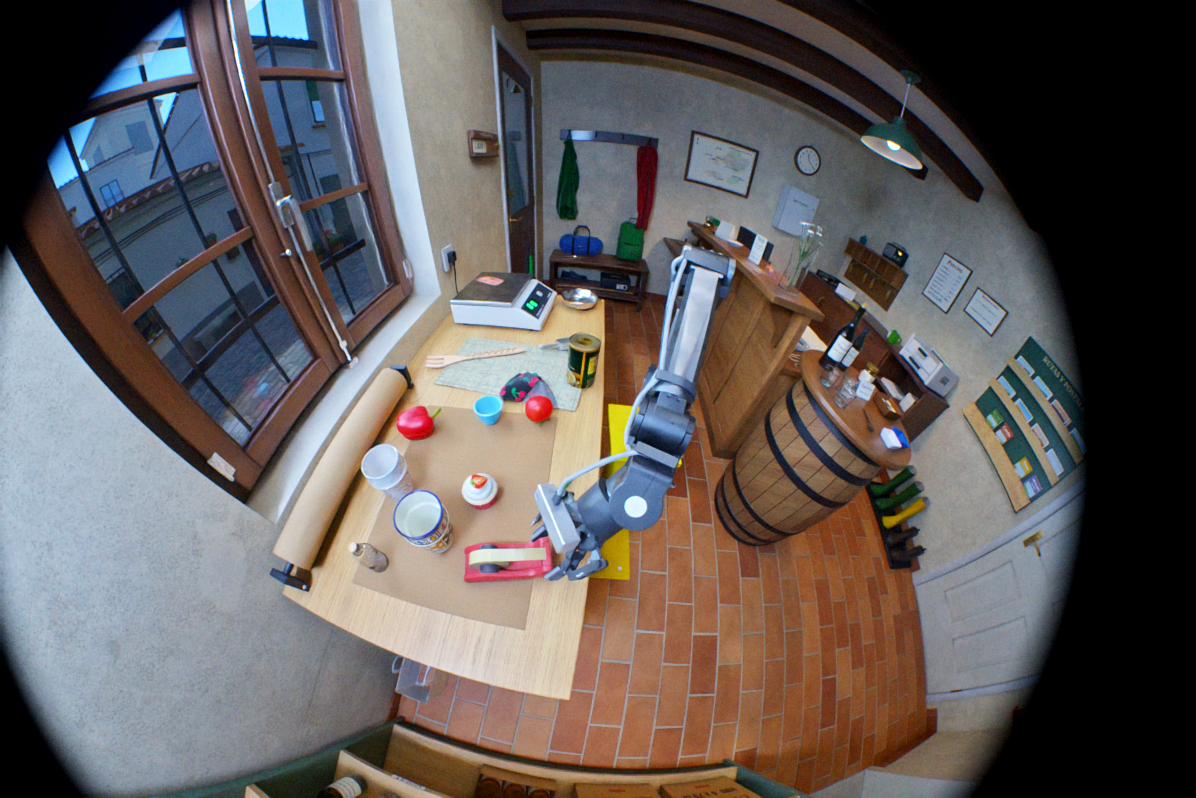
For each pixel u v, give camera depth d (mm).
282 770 268
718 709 816
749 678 870
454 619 423
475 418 678
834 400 627
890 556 1001
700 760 689
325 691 518
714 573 1198
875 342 1195
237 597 324
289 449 533
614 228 2328
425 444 638
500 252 1443
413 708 900
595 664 1015
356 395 628
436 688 870
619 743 799
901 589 860
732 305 1379
